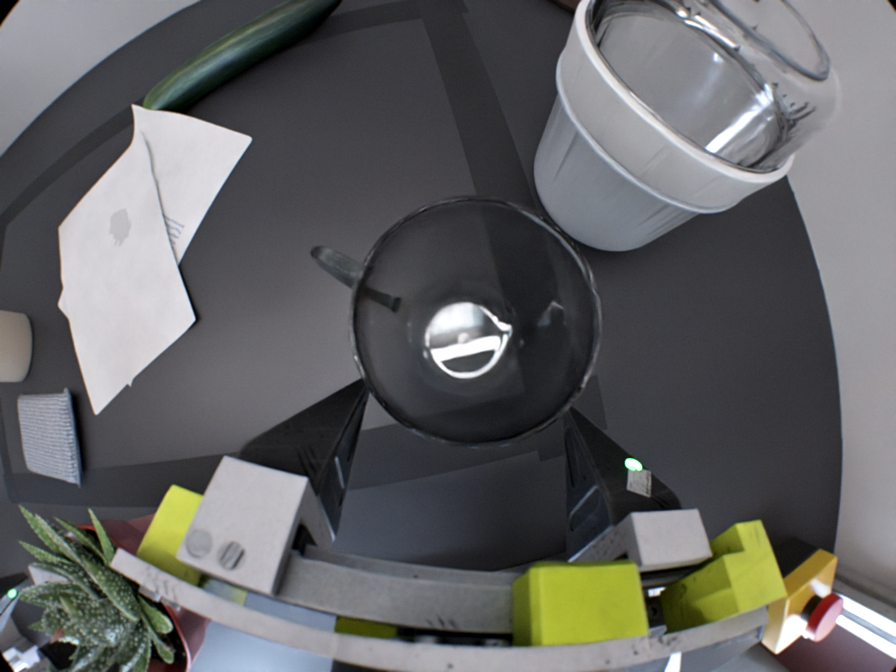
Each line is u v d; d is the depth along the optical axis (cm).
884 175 11.6
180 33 22.2
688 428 19.8
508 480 19.4
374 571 6.8
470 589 5.9
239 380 19.6
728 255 20.8
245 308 20.0
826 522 19.2
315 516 7.7
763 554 5.6
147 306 19.7
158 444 19.1
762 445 19.7
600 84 8.8
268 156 20.8
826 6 9.1
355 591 5.6
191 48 21.9
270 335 19.9
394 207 20.6
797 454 19.7
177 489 6.9
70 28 14.8
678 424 19.8
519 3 22.4
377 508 19.2
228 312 19.9
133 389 19.4
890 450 14.1
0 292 19.6
